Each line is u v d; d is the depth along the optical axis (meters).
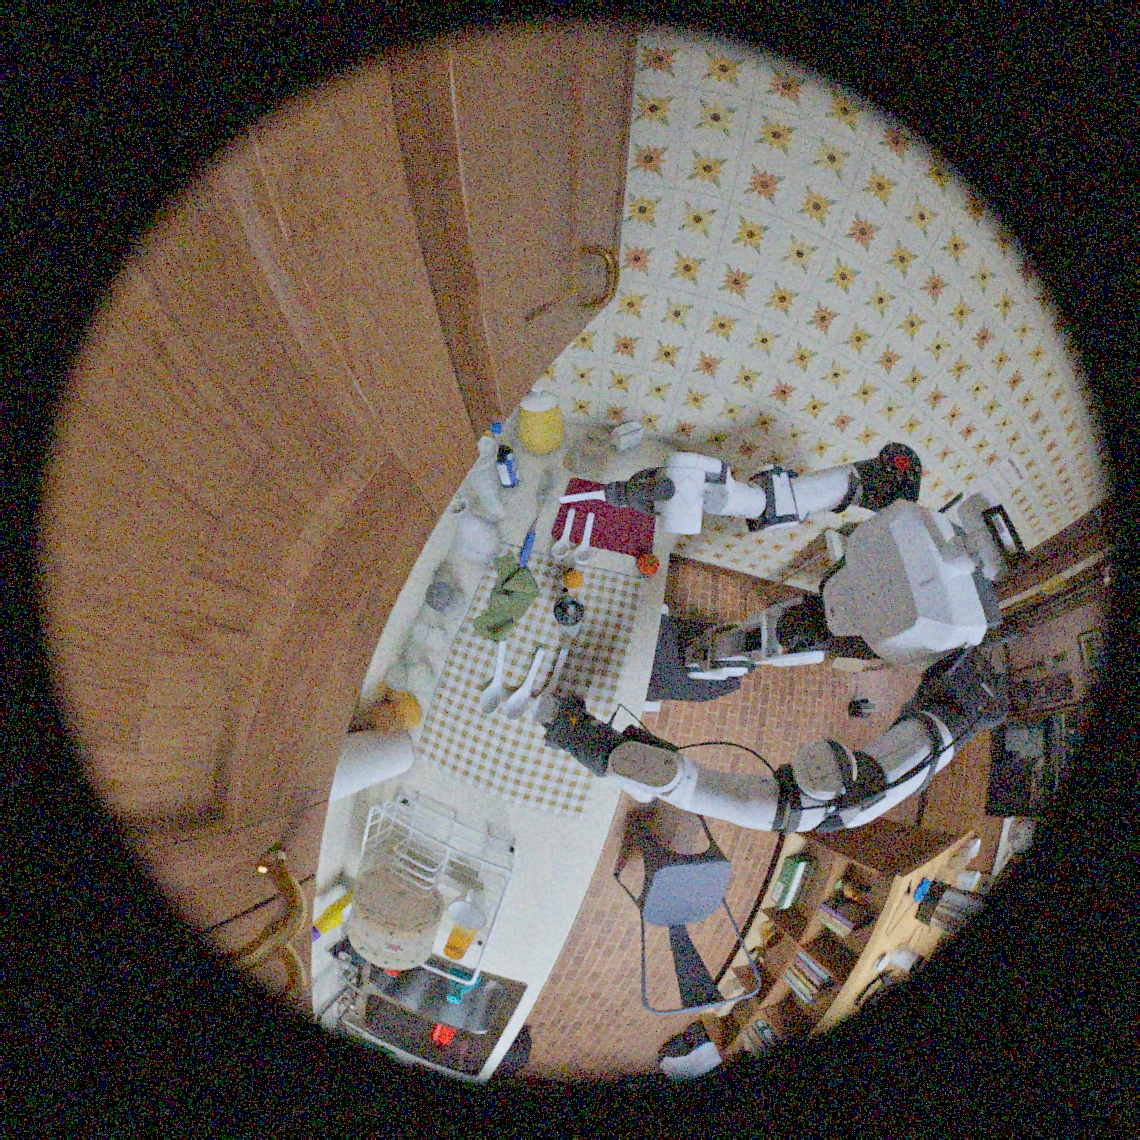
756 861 0.767
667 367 0.692
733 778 0.237
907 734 0.134
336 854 0.259
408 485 0.137
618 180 0.227
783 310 0.412
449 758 0.466
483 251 0.105
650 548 0.727
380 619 0.135
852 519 0.885
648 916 0.463
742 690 1.321
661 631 1.301
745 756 1.128
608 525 0.760
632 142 0.165
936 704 0.139
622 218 0.329
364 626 0.122
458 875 0.319
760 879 0.688
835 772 0.154
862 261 0.198
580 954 0.500
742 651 0.762
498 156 0.056
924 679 0.177
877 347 0.343
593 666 0.583
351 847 0.302
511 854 0.349
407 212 0.050
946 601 0.156
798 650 0.510
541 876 0.336
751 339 0.520
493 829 0.392
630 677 0.571
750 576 1.592
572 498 0.642
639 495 0.390
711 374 0.661
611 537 0.741
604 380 0.796
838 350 0.419
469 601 0.650
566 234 0.182
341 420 0.086
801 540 1.146
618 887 0.776
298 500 0.076
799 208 0.178
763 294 0.402
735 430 0.800
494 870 0.337
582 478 0.847
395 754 0.399
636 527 0.759
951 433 0.345
